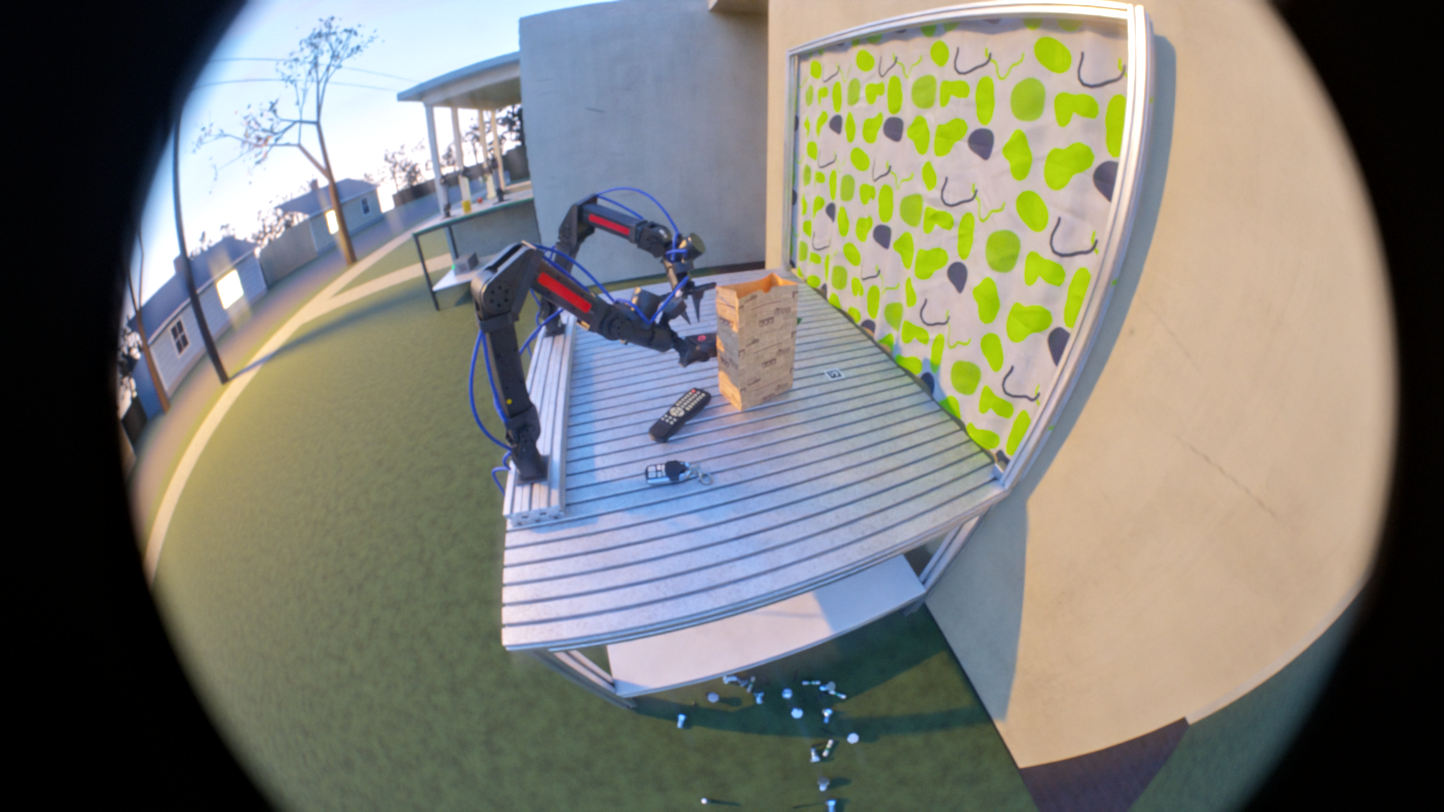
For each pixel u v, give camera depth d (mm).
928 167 810
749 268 3702
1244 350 246
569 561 603
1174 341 375
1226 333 276
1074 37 323
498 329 536
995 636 843
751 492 745
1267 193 138
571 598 547
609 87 2465
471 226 3699
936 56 640
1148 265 395
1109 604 500
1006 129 556
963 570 986
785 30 1293
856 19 867
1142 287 417
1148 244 384
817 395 993
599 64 2313
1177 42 160
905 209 931
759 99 2895
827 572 611
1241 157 160
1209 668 219
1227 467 283
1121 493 500
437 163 3080
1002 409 758
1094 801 411
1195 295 321
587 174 2852
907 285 1017
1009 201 609
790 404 956
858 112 966
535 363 1028
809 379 1039
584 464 788
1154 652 361
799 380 1035
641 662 847
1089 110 373
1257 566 190
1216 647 223
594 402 955
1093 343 520
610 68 2365
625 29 2187
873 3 767
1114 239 399
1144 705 336
